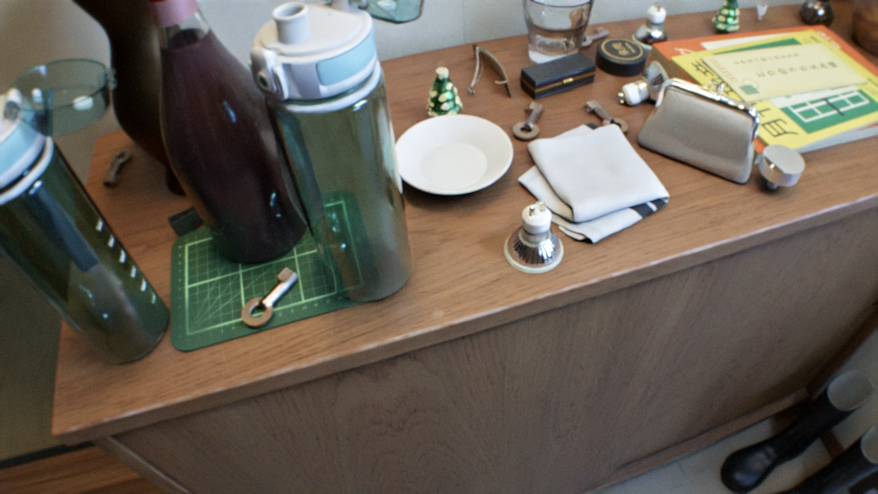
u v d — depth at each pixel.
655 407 0.934
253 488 0.602
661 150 0.553
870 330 1.047
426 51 0.677
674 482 1.284
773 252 0.638
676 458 1.209
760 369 1.004
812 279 0.754
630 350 0.648
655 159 0.557
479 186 0.494
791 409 1.390
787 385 1.201
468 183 0.521
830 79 0.621
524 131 0.580
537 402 0.671
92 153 0.616
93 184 0.541
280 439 0.531
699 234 0.497
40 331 1.514
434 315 0.444
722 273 0.580
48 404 1.368
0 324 1.525
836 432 1.276
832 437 1.287
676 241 0.491
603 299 0.531
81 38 0.509
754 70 0.622
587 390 0.698
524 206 0.515
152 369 0.410
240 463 0.544
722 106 0.493
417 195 0.523
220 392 0.405
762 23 0.749
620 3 0.724
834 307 0.896
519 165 0.548
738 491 1.248
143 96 0.426
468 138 0.554
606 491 1.275
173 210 0.515
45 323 1.532
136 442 0.451
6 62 0.487
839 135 0.565
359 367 0.478
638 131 0.583
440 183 0.521
